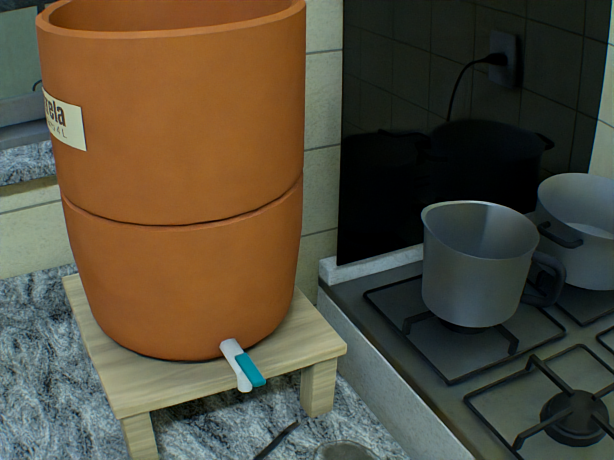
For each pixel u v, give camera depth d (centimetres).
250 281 61.2
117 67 47.9
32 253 87.0
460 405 78.6
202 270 58.2
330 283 99.6
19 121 85.8
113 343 69.8
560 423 72.2
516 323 91.5
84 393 78.3
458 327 90.2
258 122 53.1
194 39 47.0
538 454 70.7
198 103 49.9
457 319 85.8
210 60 48.2
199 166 52.8
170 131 50.7
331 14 86.4
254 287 61.9
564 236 90.5
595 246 87.7
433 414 80.3
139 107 49.5
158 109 49.6
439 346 88.1
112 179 53.6
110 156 52.4
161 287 58.8
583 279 91.3
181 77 48.3
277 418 75.3
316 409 74.6
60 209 85.5
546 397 78.7
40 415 74.8
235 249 58.3
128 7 64.4
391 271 103.0
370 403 96.0
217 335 63.5
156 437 72.7
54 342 86.2
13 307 87.4
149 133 50.7
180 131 50.7
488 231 92.4
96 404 76.8
